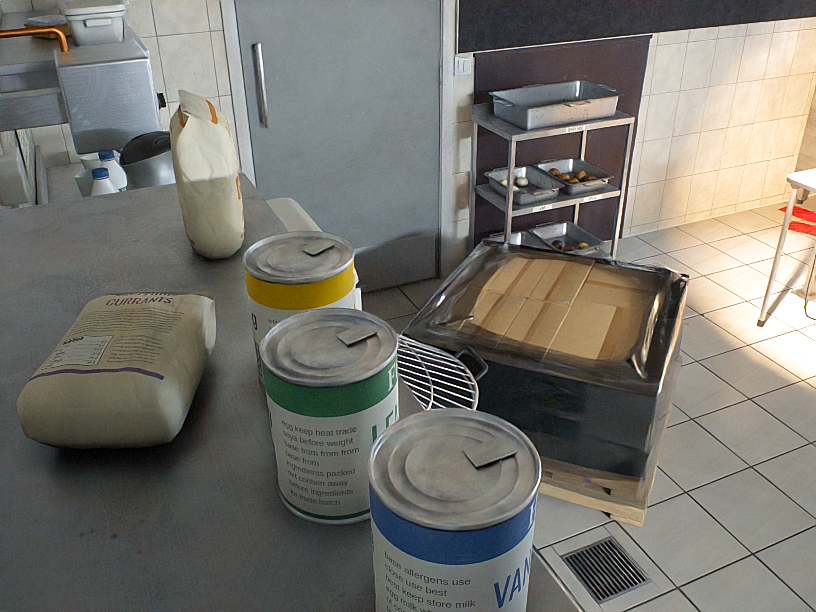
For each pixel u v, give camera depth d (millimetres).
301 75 3149
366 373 435
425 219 3732
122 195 1004
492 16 3356
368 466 366
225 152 777
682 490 2558
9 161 1395
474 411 403
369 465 367
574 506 2503
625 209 4236
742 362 3221
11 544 475
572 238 3864
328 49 3145
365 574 451
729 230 4410
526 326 2549
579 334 2507
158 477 527
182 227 907
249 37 2992
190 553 467
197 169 775
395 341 464
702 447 2748
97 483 523
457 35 3327
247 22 2963
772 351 3291
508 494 353
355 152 3411
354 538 476
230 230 815
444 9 3260
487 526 336
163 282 784
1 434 571
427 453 380
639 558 2306
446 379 1982
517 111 3191
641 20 3691
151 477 528
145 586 446
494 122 3295
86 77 1622
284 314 555
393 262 3768
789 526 2406
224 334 692
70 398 518
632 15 3657
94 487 519
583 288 2800
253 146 3203
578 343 2459
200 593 441
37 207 972
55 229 909
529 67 3567
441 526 333
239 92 3060
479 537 338
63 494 514
